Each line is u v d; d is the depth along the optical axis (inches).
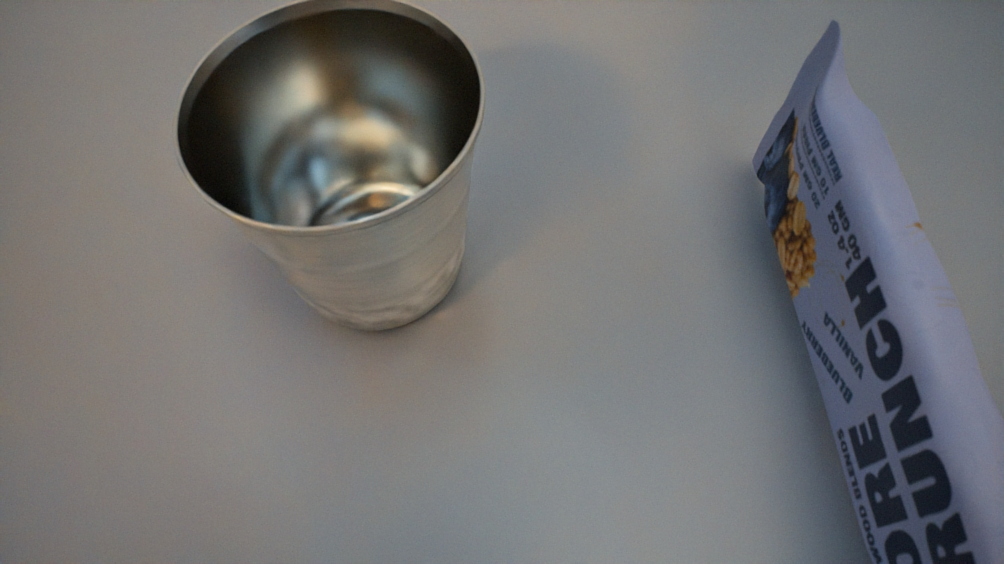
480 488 6.40
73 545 6.09
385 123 6.82
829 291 6.12
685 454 6.54
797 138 6.47
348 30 5.87
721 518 6.25
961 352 4.76
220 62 5.39
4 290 7.40
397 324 6.69
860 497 5.71
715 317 7.24
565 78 8.87
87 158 8.30
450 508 6.31
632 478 6.44
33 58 9.21
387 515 6.28
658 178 8.11
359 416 6.73
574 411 6.76
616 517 6.27
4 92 8.90
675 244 7.67
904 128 8.51
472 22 9.39
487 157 8.25
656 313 7.26
